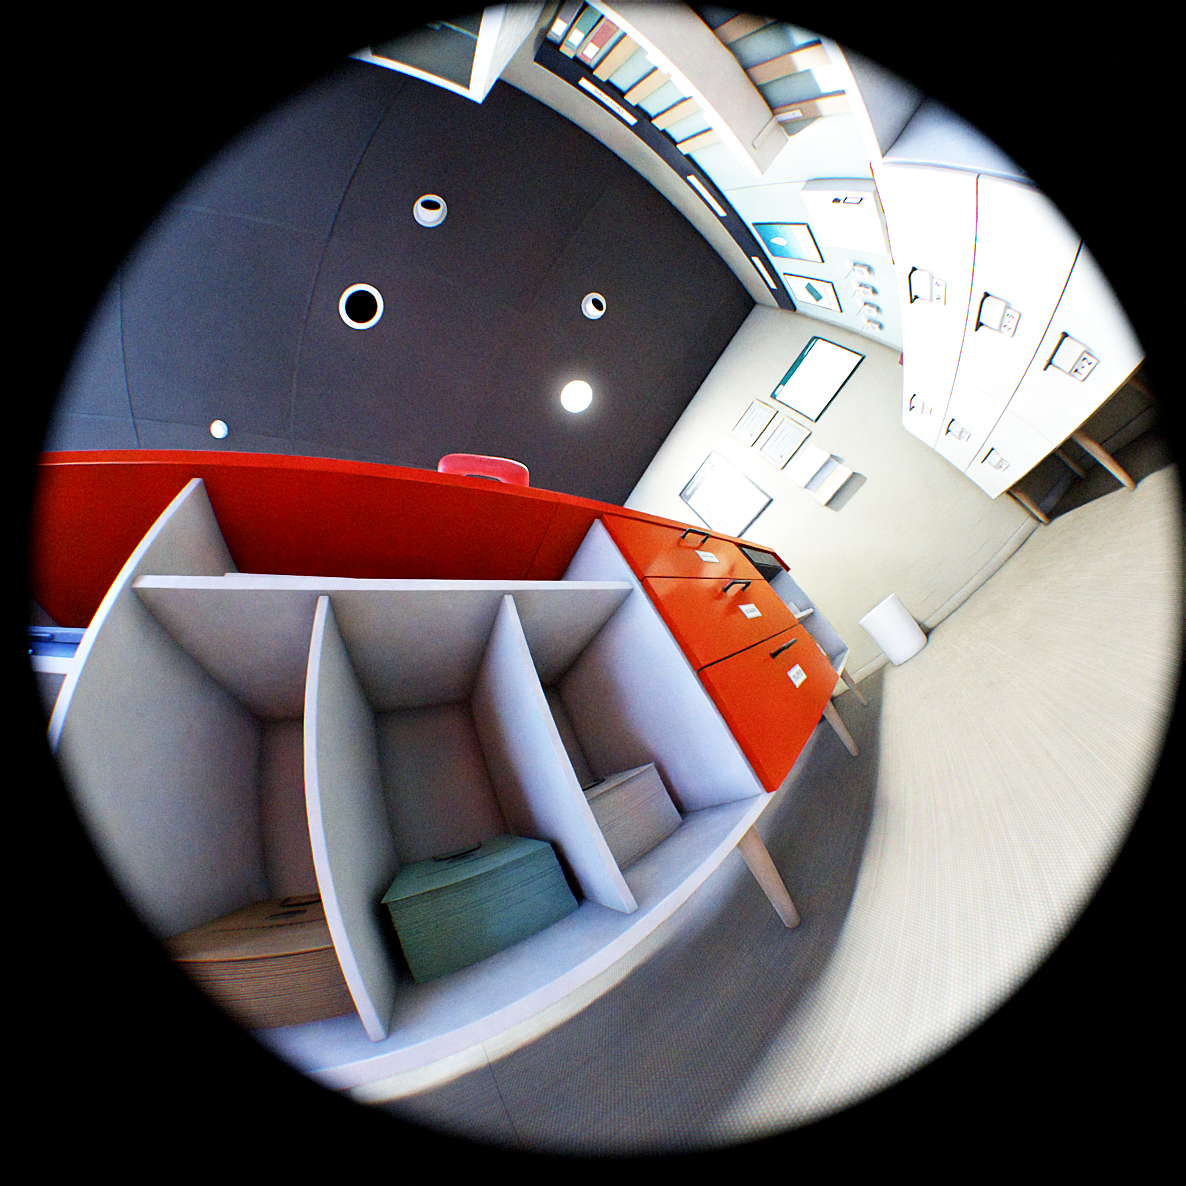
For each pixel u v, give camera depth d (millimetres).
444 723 550
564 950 136
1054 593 274
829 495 1413
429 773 460
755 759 338
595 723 622
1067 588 231
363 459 1478
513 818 406
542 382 1689
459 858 265
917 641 926
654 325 1625
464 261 930
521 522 549
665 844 310
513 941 157
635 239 1107
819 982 109
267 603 199
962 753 277
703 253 1256
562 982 99
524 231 912
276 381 843
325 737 177
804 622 1217
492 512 499
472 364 1403
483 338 1311
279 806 251
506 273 1068
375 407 1295
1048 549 384
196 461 161
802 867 343
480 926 156
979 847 117
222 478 198
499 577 640
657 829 339
